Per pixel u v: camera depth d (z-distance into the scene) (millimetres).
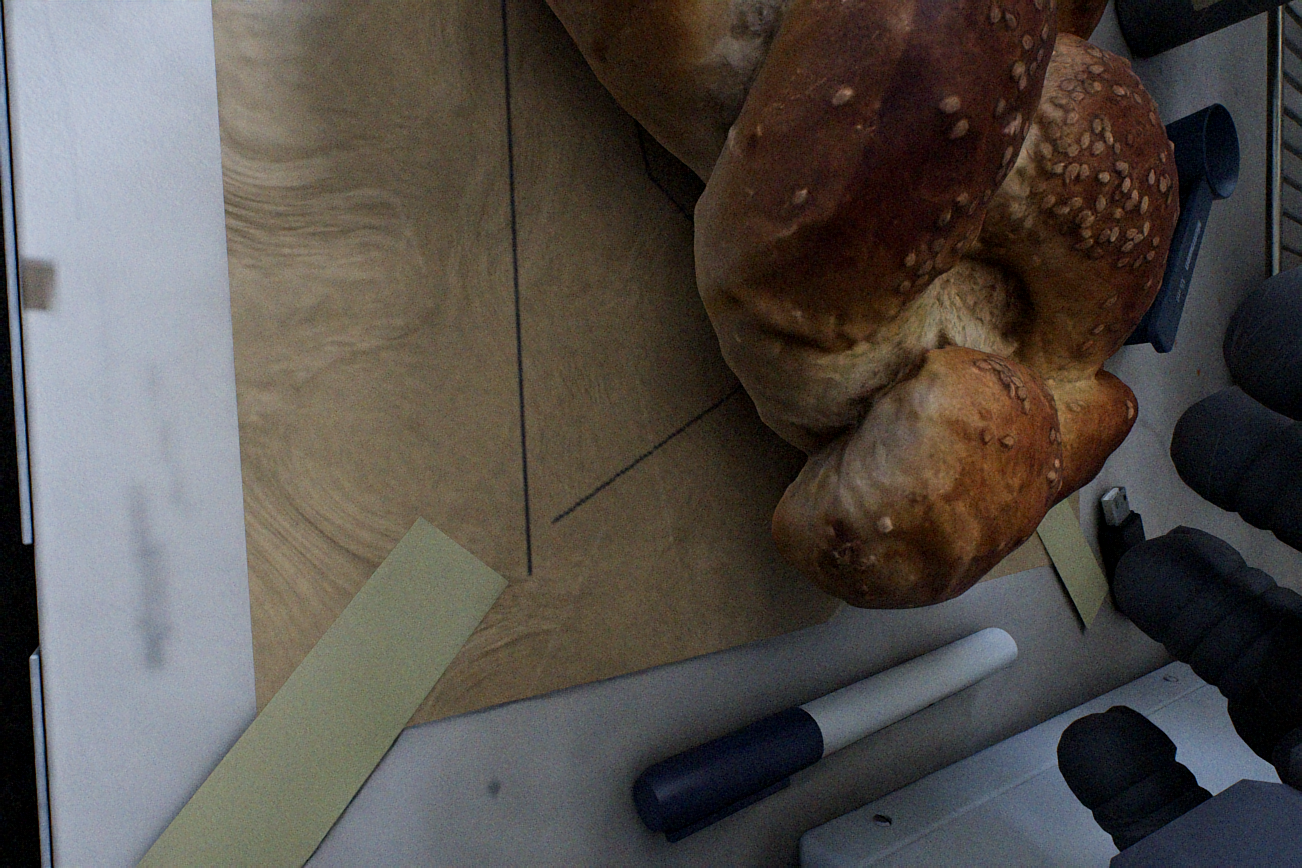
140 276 106
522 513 140
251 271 113
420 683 129
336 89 120
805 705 179
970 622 228
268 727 115
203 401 111
